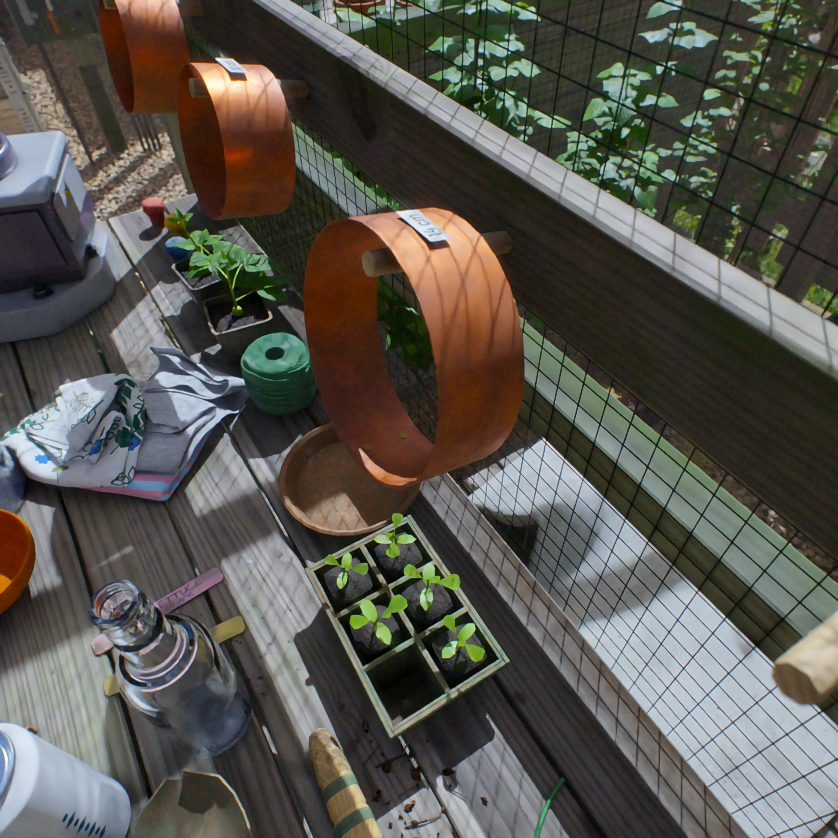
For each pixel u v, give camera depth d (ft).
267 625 1.844
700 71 5.843
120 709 1.704
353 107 1.335
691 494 1.358
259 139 1.373
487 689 1.711
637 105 3.374
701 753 2.487
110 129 9.285
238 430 2.350
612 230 0.848
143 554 2.011
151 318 2.799
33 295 2.664
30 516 2.117
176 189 8.764
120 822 1.465
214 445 2.304
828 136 9.348
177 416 2.231
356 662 1.605
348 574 1.778
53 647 1.819
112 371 2.577
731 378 0.777
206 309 2.499
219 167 1.637
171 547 2.025
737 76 4.447
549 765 1.588
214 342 2.684
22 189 2.415
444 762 1.597
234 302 2.458
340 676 1.743
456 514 2.083
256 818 1.528
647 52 5.328
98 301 2.839
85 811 1.319
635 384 0.933
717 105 6.587
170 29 1.791
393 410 1.302
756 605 1.226
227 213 1.468
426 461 1.190
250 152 1.372
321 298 1.211
